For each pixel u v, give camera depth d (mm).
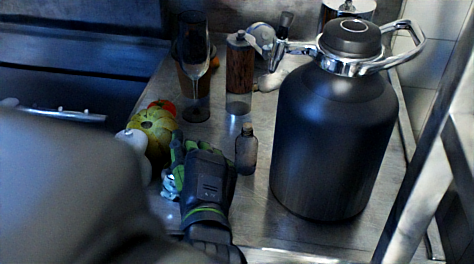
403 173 777
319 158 593
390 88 604
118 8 1097
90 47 1170
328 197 636
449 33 1105
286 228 673
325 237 663
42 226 131
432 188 441
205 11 1137
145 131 725
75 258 137
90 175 148
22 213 134
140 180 170
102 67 1207
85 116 954
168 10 1155
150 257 155
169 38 1197
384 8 1065
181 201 554
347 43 531
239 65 801
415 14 1086
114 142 162
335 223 680
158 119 734
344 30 542
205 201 545
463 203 332
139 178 169
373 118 560
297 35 1143
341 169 598
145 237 189
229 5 1117
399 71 1193
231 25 1152
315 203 649
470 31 350
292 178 645
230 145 819
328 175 608
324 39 555
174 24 1198
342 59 540
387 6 1061
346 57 539
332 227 678
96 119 951
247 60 797
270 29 1035
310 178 622
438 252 635
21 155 154
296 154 613
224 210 541
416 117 1280
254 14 1123
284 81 627
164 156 740
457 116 377
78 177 147
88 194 144
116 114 1086
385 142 601
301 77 600
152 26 1116
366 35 536
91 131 167
